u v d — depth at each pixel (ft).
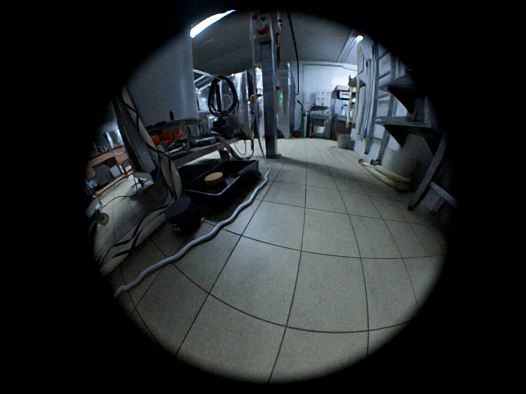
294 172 2.180
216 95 7.084
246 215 1.204
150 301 0.329
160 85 0.681
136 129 0.777
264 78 1.832
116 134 5.001
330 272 0.637
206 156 4.388
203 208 1.317
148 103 0.719
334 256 0.740
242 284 0.610
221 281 0.613
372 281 0.485
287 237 0.947
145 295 0.345
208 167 2.848
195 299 0.467
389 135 2.143
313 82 7.733
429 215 0.778
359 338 0.206
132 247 0.603
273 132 2.726
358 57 2.095
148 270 0.506
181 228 0.878
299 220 1.112
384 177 1.742
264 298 0.532
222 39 2.862
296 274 0.663
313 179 1.900
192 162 3.764
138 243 0.683
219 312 0.428
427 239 0.518
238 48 4.260
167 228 0.989
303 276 0.645
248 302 0.506
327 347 0.224
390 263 0.538
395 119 1.206
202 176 1.617
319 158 3.154
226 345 0.257
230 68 7.249
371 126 2.902
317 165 2.566
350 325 0.296
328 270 0.653
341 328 0.299
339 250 0.776
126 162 7.658
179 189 1.319
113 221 0.910
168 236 0.896
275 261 0.762
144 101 0.661
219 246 0.868
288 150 4.130
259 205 1.345
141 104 0.659
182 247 0.813
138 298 0.294
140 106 0.668
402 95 0.924
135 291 0.324
